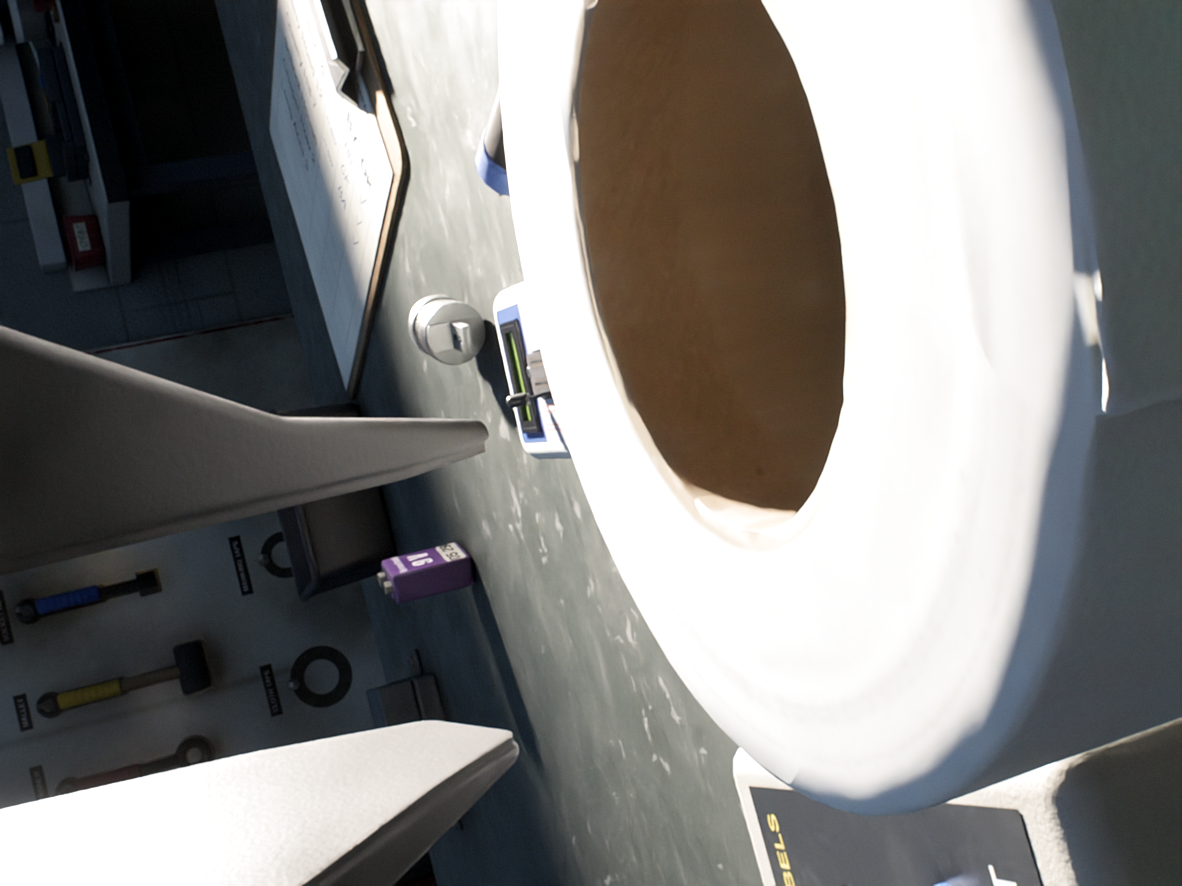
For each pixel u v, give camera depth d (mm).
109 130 2469
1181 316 126
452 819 138
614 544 248
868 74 145
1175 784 246
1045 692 146
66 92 2600
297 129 973
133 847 131
